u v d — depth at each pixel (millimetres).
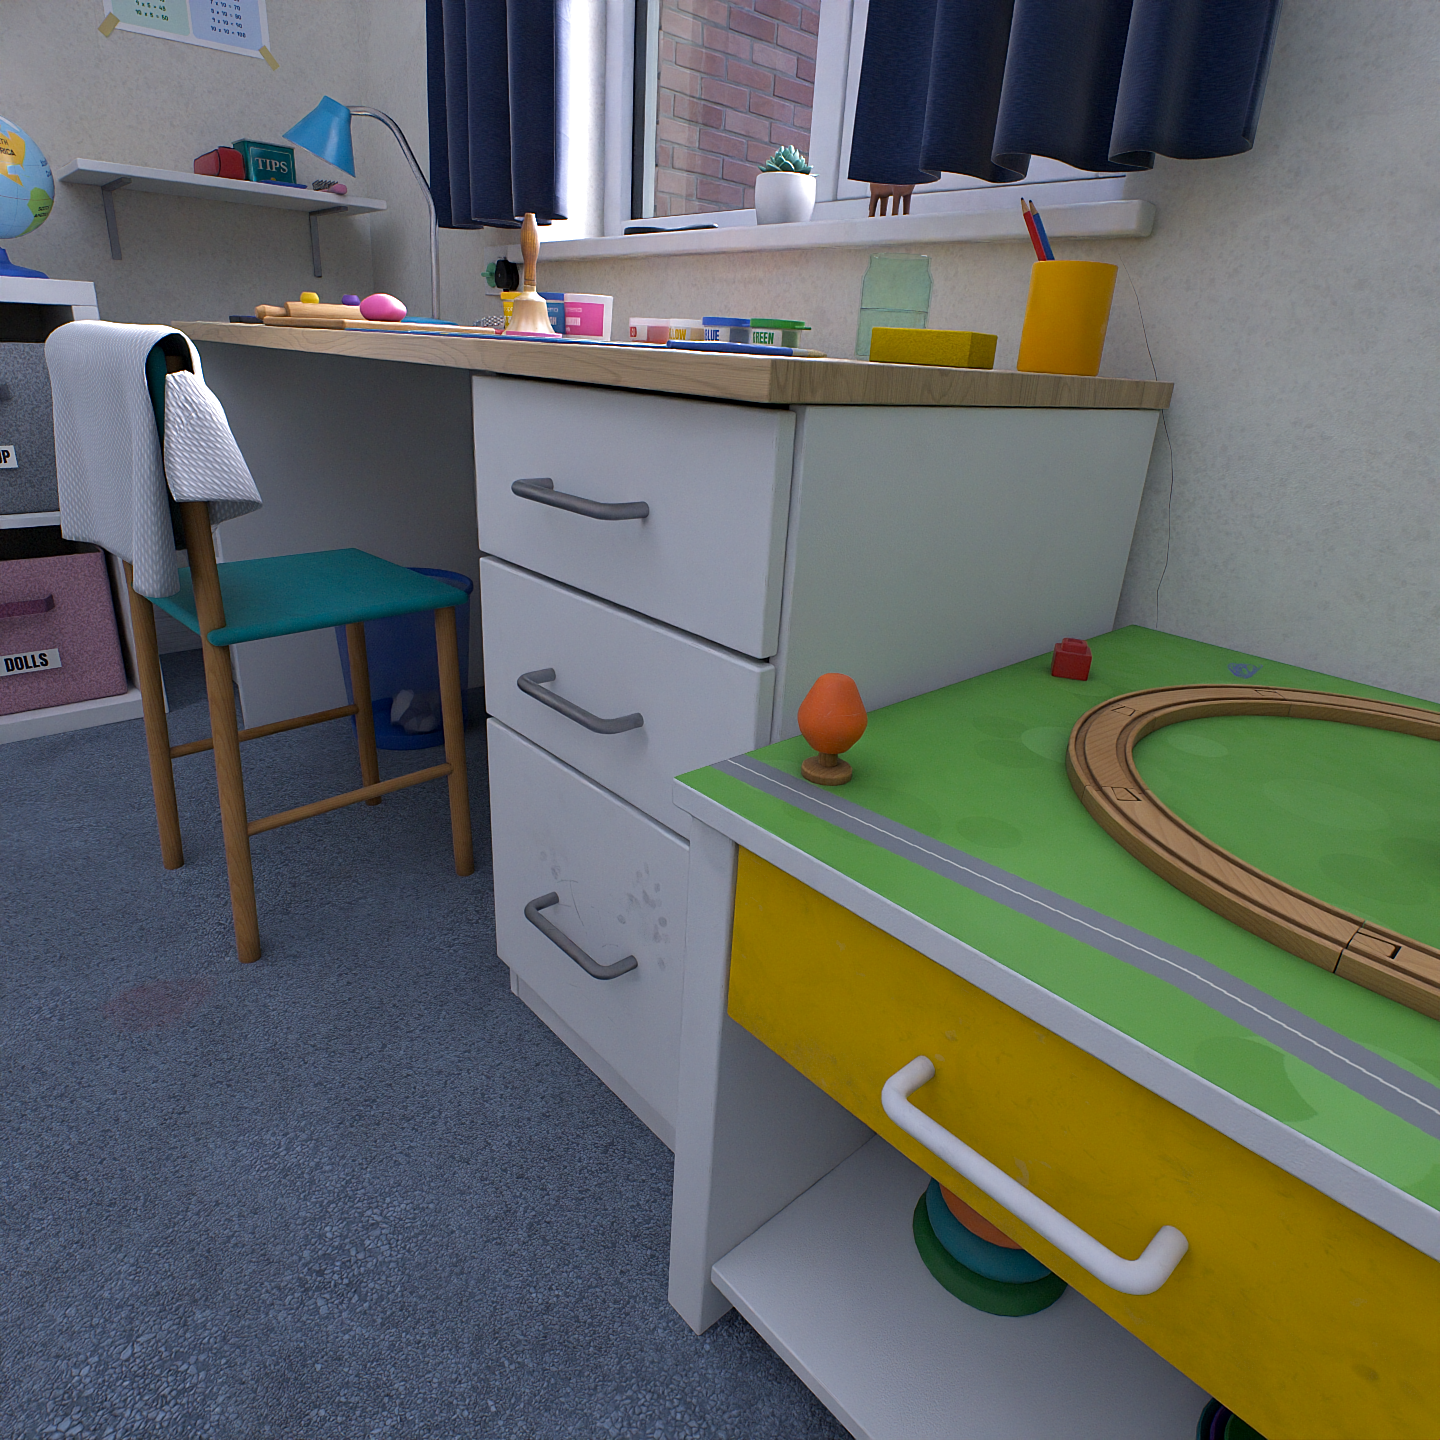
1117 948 411
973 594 746
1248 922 428
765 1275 677
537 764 864
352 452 1657
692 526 624
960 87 868
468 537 1867
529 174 1418
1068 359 827
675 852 723
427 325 1101
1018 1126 423
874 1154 788
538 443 745
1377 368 764
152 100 1757
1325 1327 333
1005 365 1014
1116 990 383
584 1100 926
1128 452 855
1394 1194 295
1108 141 849
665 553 652
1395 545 781
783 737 636
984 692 722
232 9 1794
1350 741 668
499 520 820
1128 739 615
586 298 1235
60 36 1637
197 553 921
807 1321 646
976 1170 397
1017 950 405
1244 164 803
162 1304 704
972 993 427
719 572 614
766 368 517
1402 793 587
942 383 626
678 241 1306
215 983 1055
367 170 2046
